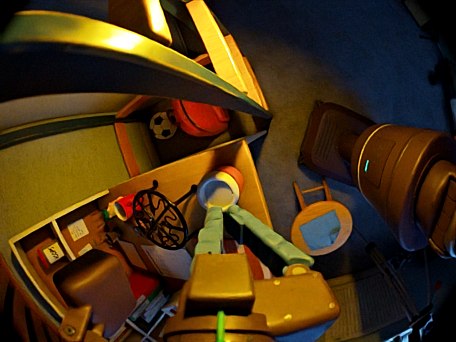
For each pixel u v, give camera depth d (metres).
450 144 0.087
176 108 0.800
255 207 0.450
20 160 0.396
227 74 0.305
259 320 0.058
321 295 0.068
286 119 1.018
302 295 0.072
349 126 0.717
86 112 0.818
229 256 0.089
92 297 0.066
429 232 0.107
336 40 0.706
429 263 0.437
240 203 0.462
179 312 0.066
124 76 0.073
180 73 0.102
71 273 0.068
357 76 0.740
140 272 0.811
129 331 0.498
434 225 0.099
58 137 0.649
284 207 1.185
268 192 1.198
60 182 0.634
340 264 1.128
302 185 1.097
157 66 0.080
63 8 0.160
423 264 0.485
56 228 0.395
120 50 0.053
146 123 1.385
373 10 0.418
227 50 0.289
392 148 0.244
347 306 0.762
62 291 0.052
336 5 0.567
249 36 0.913
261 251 0.157
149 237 0.493
